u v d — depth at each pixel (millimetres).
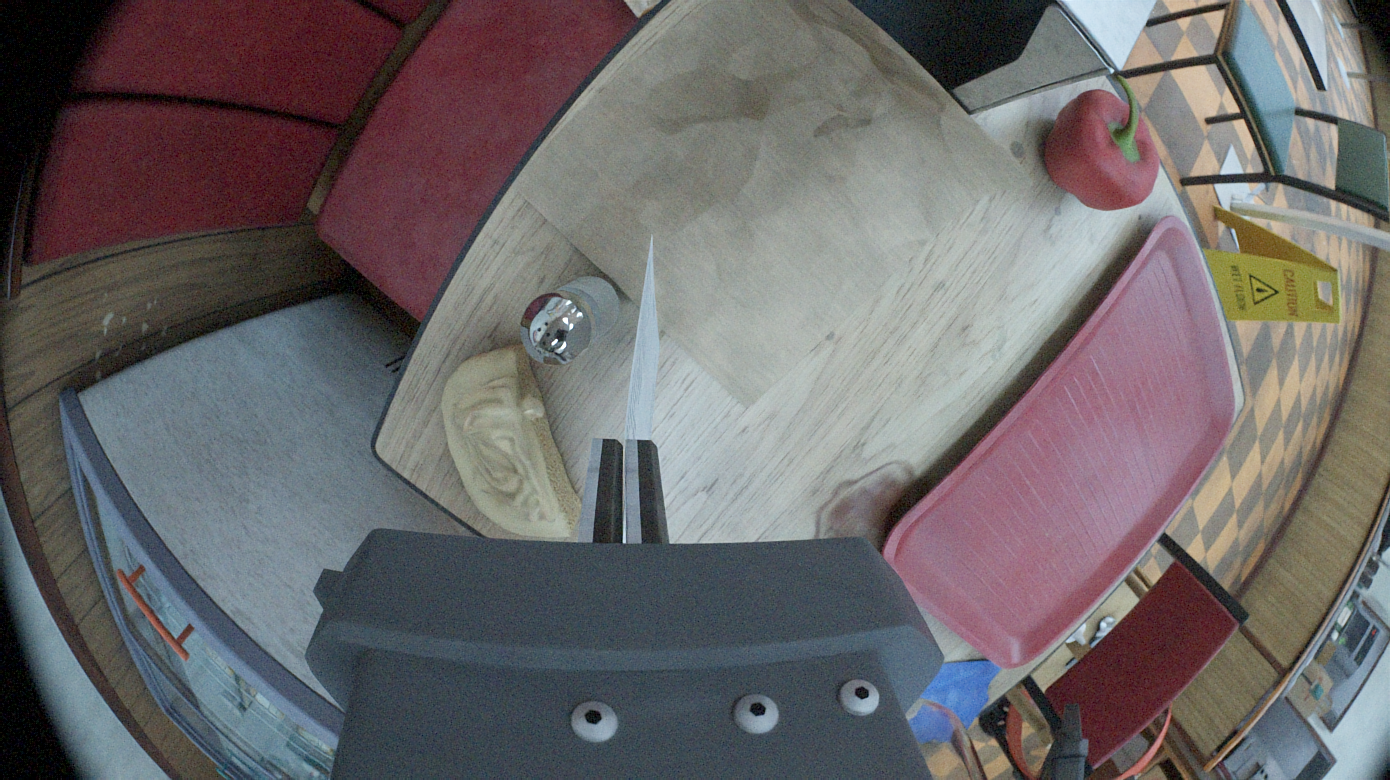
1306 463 1565
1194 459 357
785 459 320
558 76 452
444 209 494
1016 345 303
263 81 234
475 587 63
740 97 238
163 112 126
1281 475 1520
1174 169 928
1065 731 435
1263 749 2176
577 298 202
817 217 266
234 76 190
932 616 388
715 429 309
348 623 50
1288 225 982
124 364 258
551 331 193
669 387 297
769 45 225
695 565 76
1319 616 1063
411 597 58
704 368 293
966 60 225
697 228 264
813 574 77
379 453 296
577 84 459
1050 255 282
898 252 275
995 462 332
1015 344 303
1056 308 296
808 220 266
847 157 254
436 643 53
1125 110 190
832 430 315
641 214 259
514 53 433
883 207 266
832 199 263
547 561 71
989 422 323
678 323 282
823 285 280
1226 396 323
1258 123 469
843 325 291
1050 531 365
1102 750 492
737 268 274
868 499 335
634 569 73
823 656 65
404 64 415
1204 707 1601
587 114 234
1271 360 1215
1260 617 1559
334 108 373
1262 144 505
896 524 323
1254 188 932
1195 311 297
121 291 212
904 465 329
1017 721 1379
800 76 234
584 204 253
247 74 206
